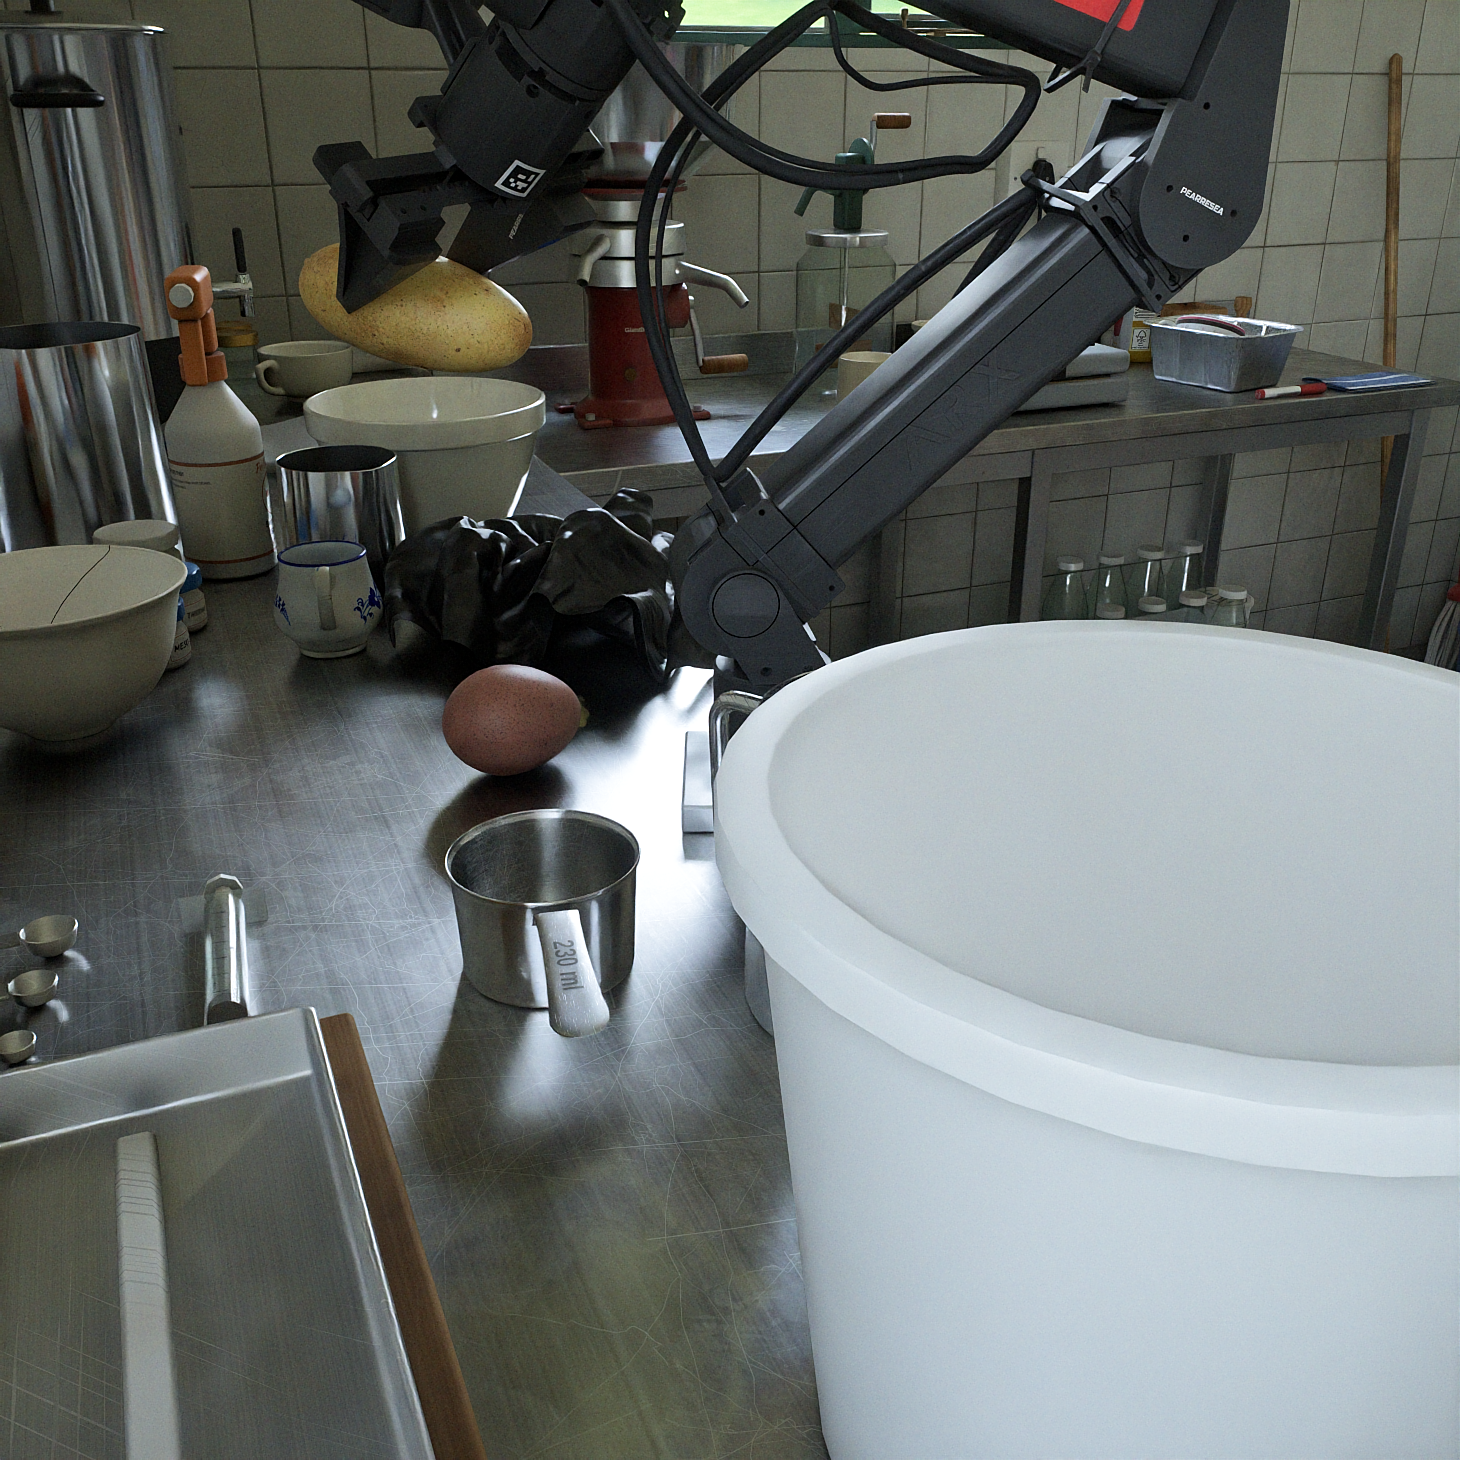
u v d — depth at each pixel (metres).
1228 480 2.839
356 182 0.586
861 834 0.303
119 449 1.108
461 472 1.087
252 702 0.863
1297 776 0.329
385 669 0.912
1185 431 2.145
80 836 0.708
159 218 1.468
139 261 1.460
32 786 0.759
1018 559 2.179
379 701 0.864
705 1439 0.391
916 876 0.287
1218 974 0.255
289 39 1.974
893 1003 0.249
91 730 0.817
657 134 1.824
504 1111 0.517
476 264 0.723
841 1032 0.281
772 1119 0.513
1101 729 0.353
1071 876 0.287
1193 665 0.392
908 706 0.366
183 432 1.032
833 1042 0.286
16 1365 0.374
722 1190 0.480
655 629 0.912
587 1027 0.479
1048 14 0.591
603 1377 0.410
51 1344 0.380
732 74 0.661
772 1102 0.522
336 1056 0.498
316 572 0.881
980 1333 0.285
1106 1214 0.251
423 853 0.692
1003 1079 0.238
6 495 1.102
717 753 0.601
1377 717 0.360
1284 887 0.283
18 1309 0.391
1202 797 0.319
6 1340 0.381
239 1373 0.371
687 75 1.807
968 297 0.664
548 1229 0.464
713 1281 0.443
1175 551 2.945
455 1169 0.489
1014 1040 0.235
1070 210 0.634
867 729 0.353
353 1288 0.398
